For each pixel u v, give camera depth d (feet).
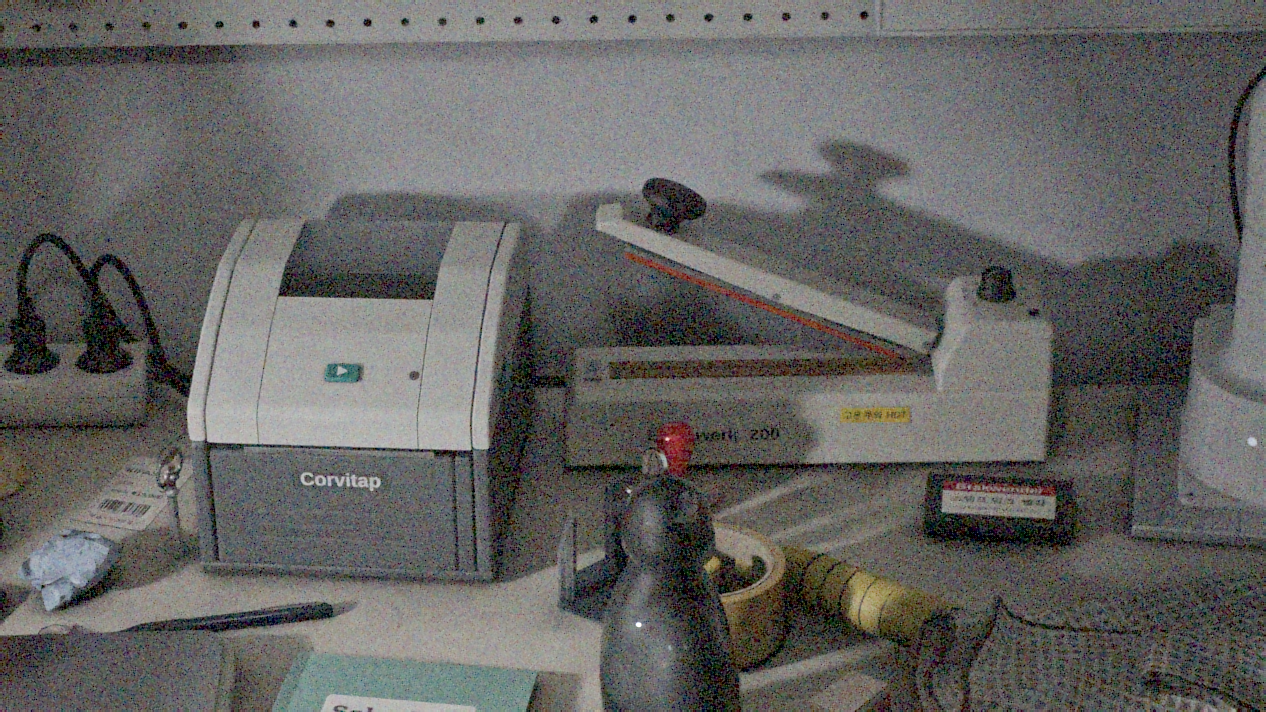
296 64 6.663
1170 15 6.006
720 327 6.859
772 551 5.867
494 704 5.709
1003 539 6.163
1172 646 5.628
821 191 6.660
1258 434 6.084
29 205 6.920
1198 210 6.573
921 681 5.656
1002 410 6.358
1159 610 5.856
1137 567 6.058
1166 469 6.328
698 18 6.425
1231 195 6.456
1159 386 6.707
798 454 6.454
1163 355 6.758
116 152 6.825
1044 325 6.260
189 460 6.696
